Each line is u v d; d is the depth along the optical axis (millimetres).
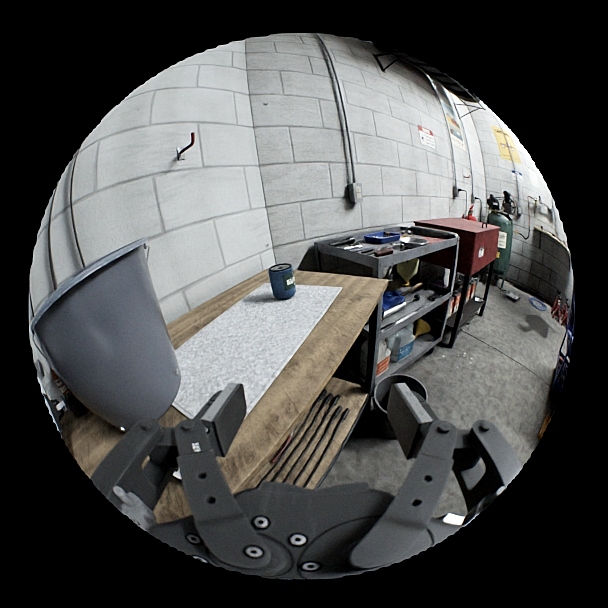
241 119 673
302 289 695
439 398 1041
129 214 456
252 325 536
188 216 630
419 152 1203
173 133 473
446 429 57
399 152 1128
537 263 1546
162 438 62
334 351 416
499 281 2189
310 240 1100
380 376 1147
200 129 548
